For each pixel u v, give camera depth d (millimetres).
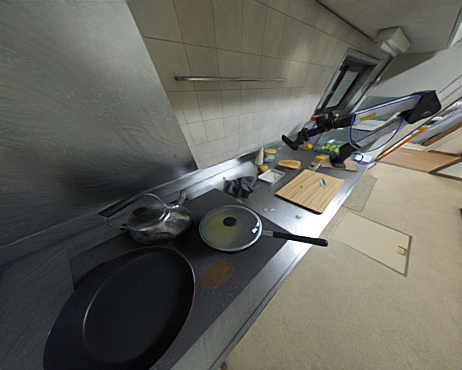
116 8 204
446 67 1065
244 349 683
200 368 226
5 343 249
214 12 274
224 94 419
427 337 711
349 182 648
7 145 230
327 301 831
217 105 431
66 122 254
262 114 608
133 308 258
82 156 306
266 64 436
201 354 238
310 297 847
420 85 1196
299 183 616
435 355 664
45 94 218
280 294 860
